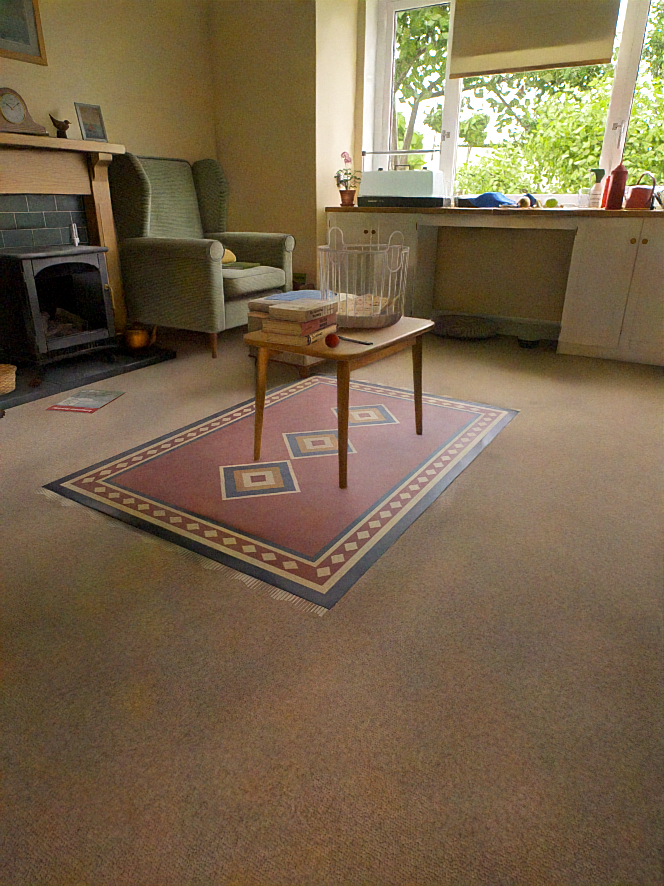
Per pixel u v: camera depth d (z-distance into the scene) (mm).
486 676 1069
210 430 2186
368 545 1465
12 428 2206
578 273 3118
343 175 3656
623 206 3148
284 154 3641
